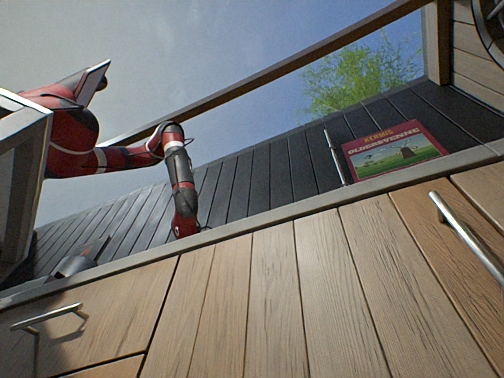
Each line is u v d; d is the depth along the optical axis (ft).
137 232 6.804
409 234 1.452
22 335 2.222
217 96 6.277
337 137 6.205
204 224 5.843
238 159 7.495
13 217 2.111
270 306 1.469
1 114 1.653
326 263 1.519
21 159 1.820
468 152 1.671
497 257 1.226
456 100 5.423
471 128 4.709
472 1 4.221
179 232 3.515
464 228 1.211
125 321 1.851
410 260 1.349
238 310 1.535
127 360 1.620
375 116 6.185
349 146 5.729
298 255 1.639
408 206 1.582
